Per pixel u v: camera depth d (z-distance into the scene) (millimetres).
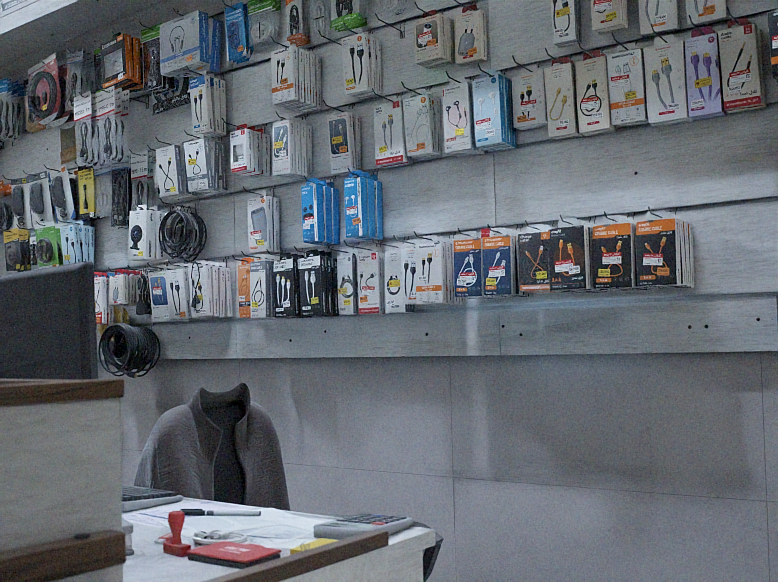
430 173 2393
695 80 1921
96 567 810
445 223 2360
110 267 3211
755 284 1886
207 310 2732
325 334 2596
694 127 1974
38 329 1483
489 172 2285
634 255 1945
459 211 2335
